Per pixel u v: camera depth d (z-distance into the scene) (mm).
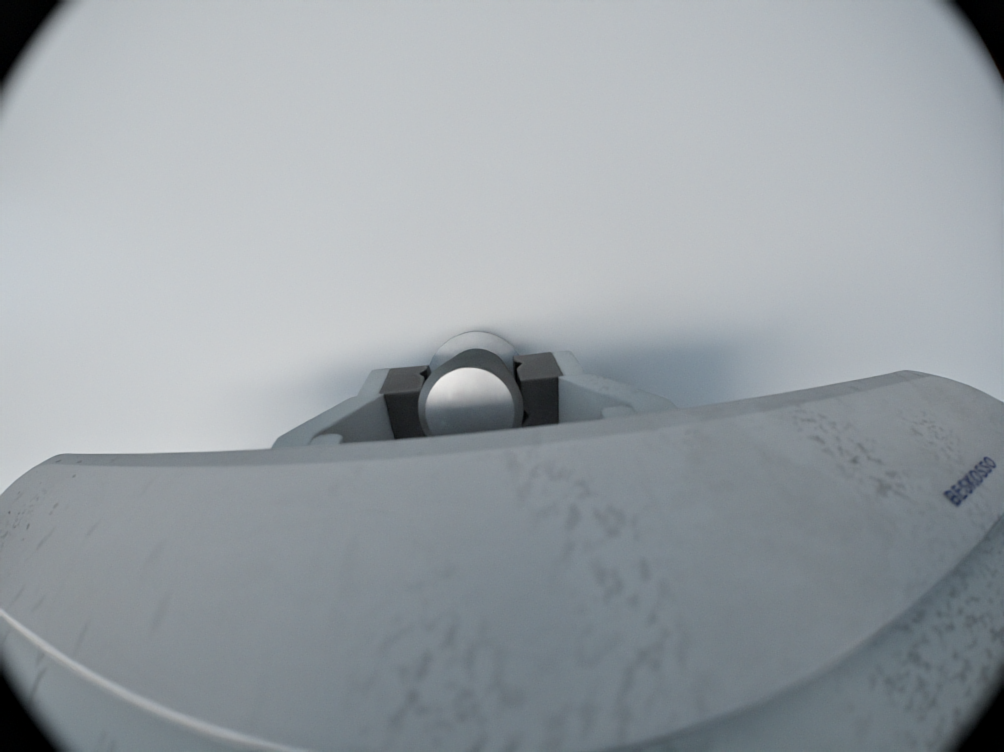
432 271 129
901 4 113
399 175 124
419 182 125
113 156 111
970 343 149
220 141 117
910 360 145
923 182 134
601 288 133
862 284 138
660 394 138
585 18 119
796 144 129
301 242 125
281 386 131
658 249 132
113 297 121
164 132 113
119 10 91
